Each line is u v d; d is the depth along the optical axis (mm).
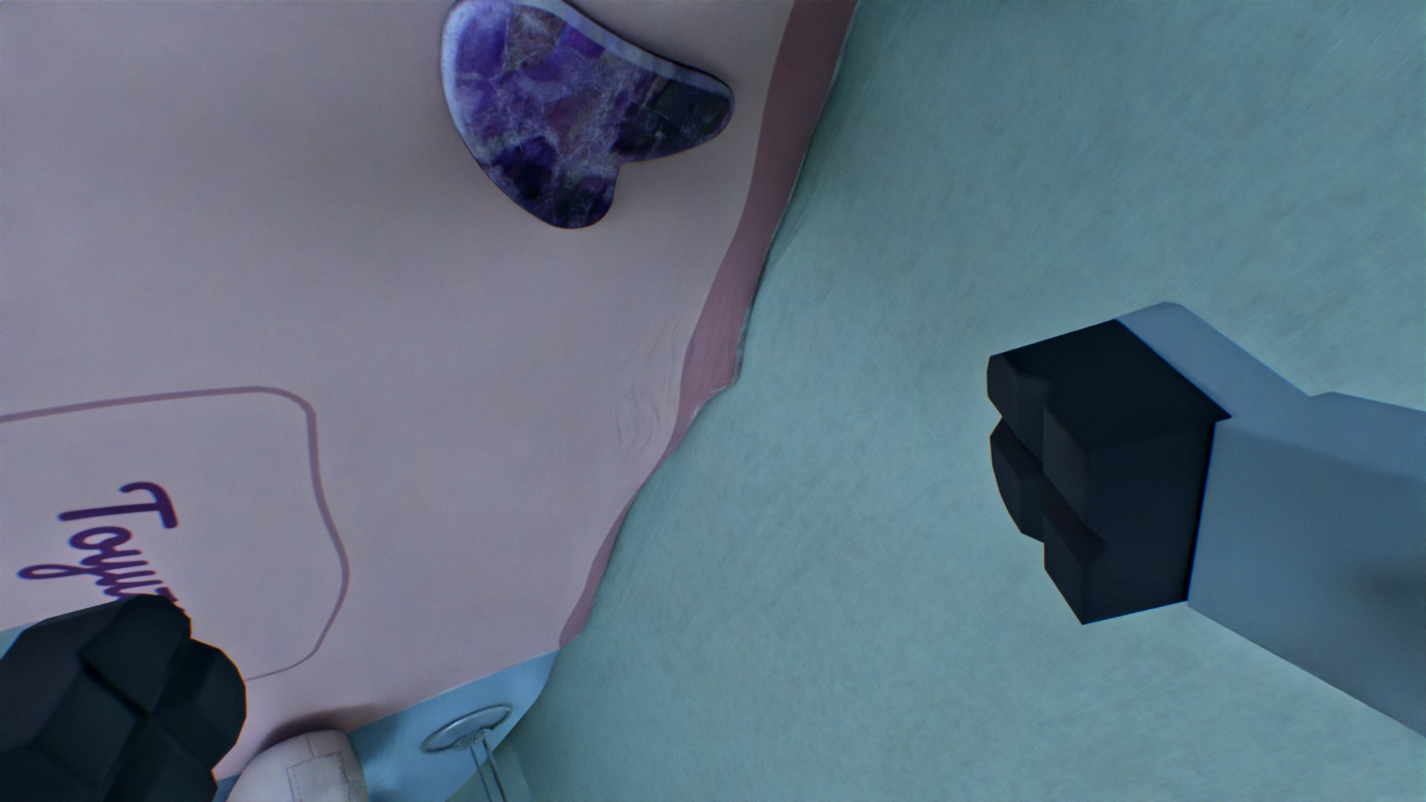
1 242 162
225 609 311
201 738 73
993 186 226
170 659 71
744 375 355
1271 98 166
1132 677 227
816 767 384
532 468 338
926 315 259
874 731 338
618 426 345
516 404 295
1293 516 50
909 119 245
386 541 328
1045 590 245
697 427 401
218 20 148
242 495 261
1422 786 174
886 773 338
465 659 483
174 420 222
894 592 305
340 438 262
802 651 370
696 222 257
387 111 179
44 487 219
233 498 260
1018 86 213
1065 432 55
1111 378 58
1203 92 177
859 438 300
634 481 389
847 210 277
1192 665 211
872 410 291
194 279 190
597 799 714
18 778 59
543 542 398
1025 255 223
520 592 440
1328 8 155
